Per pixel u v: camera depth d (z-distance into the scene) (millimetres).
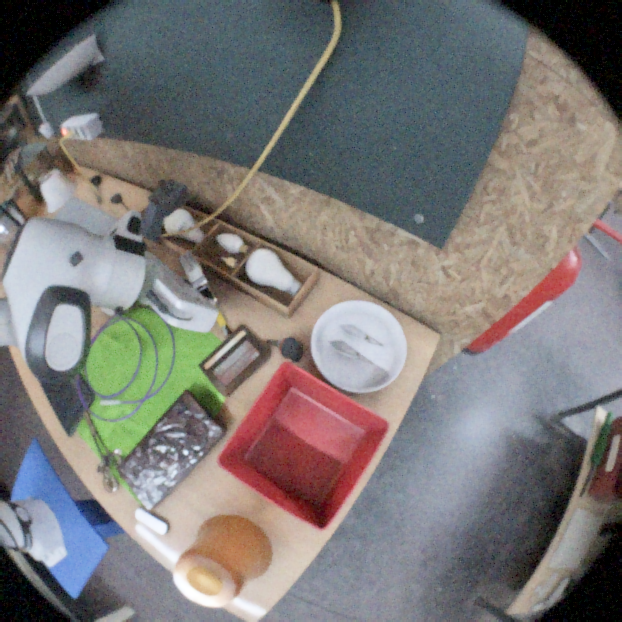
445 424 1138
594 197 140
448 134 192
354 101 215
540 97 113
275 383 354
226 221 588
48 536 304
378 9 116
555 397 1138
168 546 323
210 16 164
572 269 365
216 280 514
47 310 200
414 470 1065
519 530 868
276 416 412
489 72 119
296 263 502
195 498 361
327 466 380
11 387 1201
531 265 256
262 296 463
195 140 377
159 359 452
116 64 260
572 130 113
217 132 341
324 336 462
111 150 578
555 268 383
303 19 150
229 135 336
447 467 1058
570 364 1205
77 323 234
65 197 674
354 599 820
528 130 149
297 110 255
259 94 255
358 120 232
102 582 757
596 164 115
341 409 378
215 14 160
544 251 230
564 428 1058
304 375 346
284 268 475
